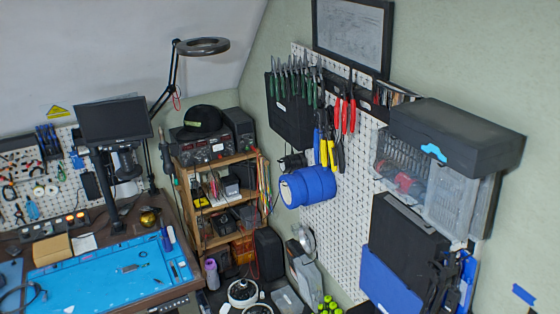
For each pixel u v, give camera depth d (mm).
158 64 1657
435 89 895
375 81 960
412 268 1011
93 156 1614
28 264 1654
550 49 654
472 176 685
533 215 759
